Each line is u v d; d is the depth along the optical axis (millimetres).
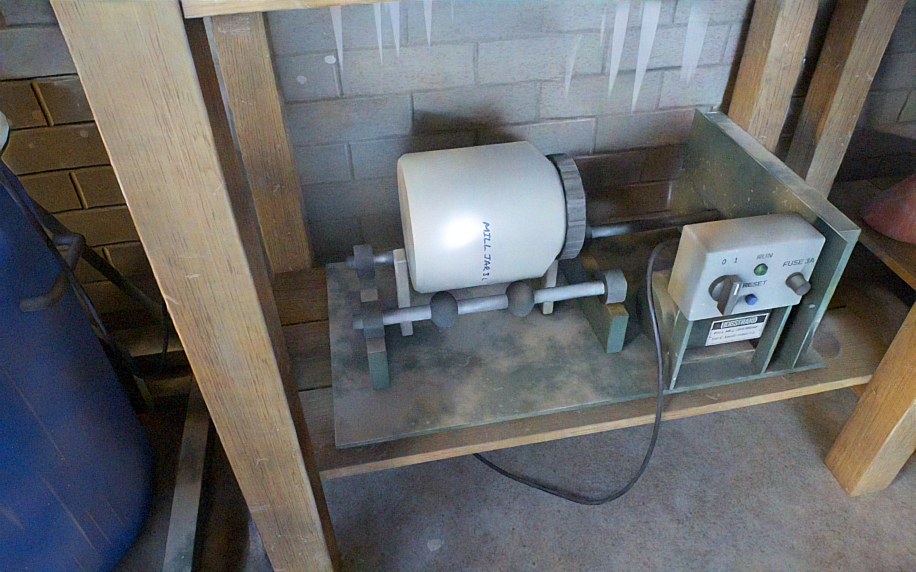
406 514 955
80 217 1073
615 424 837
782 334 874
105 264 1073
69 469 763
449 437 816
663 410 845
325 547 756
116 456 851
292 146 1023
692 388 847
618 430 1069
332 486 995
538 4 1000
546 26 1024
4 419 666
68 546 792
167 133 413
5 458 681
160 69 388
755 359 864
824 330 957
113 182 1047
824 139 1137
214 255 477
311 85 1011
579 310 965
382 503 970
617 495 929
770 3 986
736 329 787
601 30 1046
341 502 973
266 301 549
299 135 1059
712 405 853
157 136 413
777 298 759
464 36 1009
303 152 1079
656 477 998
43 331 702
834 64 1071
